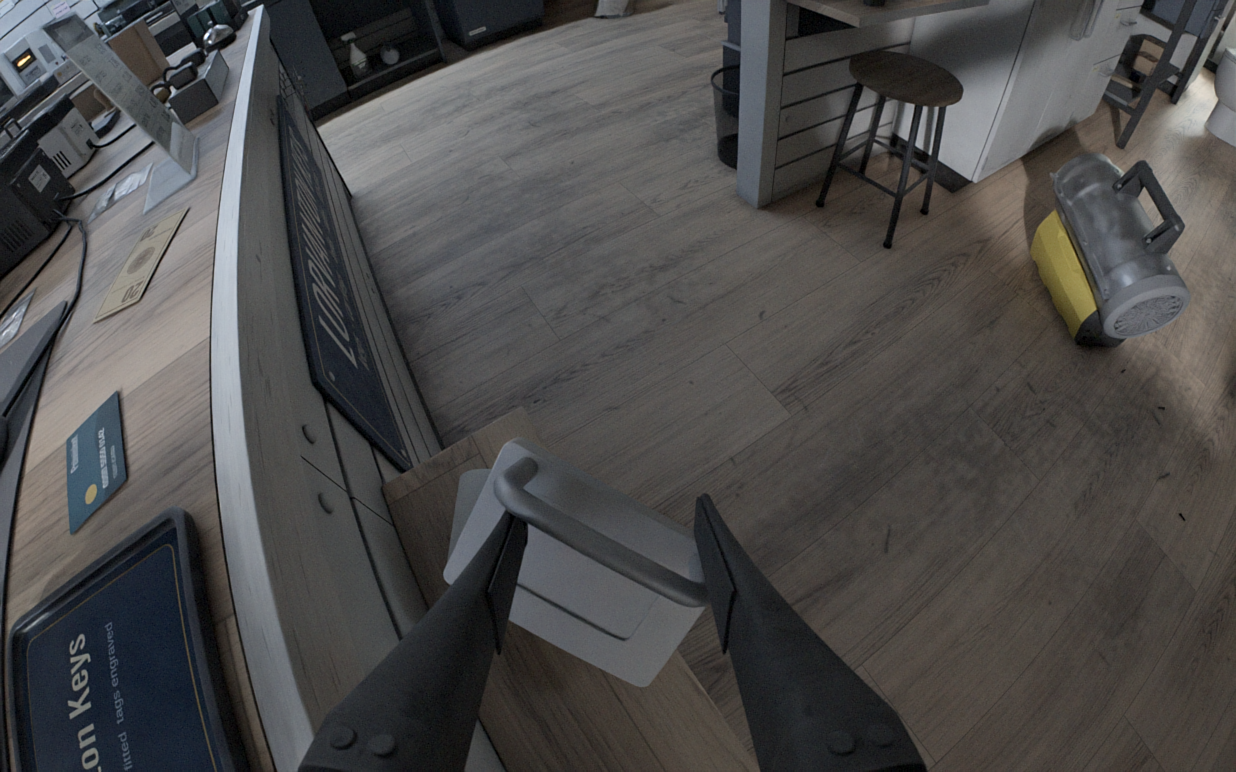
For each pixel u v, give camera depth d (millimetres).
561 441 1133
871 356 1151
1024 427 988
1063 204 1029
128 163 514
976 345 1127
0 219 388
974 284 1234
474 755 318
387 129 2158
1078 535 830
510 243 1524
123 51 800
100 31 1564
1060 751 617
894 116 1481
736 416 1113
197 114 548
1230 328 1014
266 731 140
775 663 86
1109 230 905
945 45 1158
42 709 134
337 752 62
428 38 2598
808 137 1361
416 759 65
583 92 2061
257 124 530
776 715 77
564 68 2252
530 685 384
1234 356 961
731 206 1501
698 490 1032
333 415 476
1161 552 758
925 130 1402
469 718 88
